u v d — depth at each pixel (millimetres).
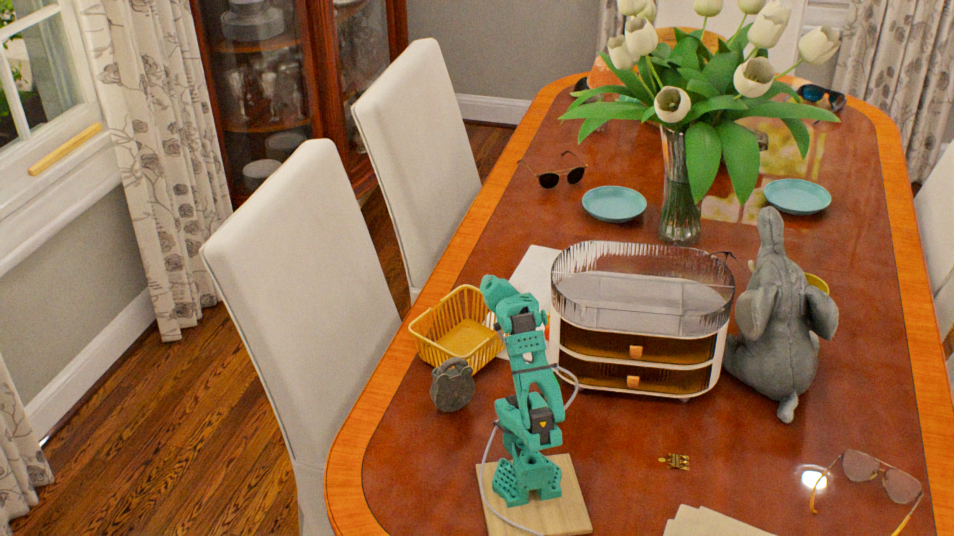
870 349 1650
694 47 1796
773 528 1323
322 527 1942
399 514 1368
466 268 1911
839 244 1940
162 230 2794
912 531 1311
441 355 1589
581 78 2605
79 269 2652
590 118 1795
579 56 3935
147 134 2625
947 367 1724
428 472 1437
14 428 2310
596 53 3777
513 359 1258
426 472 1437
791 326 1491
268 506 2363
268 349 1711
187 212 2885
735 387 1577
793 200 2091
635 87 1805
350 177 3414
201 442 2566
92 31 2389
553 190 2176
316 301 1828
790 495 1374
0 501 2295
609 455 1454
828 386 1572
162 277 2809
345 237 1953
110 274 2793
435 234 2319
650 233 2002
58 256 2559
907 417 1503
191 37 2778
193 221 2907
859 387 1567
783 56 2891
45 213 2454
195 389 2755
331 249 1896
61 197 2506
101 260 2742
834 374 1597
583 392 1580
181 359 2876
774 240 1553
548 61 3993
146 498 2400
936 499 1358
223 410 2673
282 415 1800
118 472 2481
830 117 1603
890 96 3452
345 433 1515
